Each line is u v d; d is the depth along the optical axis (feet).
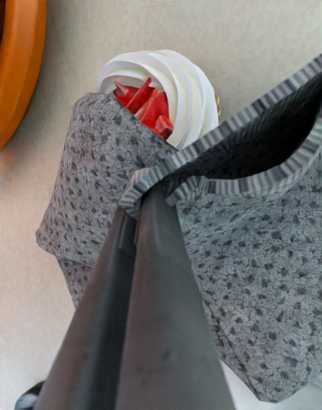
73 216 0.468
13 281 0.772
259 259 0.408
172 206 0.315
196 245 0.406
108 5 0.565
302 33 0.417
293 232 0.395
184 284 0.214
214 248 0.415
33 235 0.720
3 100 0.569
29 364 0.768
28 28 0.543
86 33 0.595
